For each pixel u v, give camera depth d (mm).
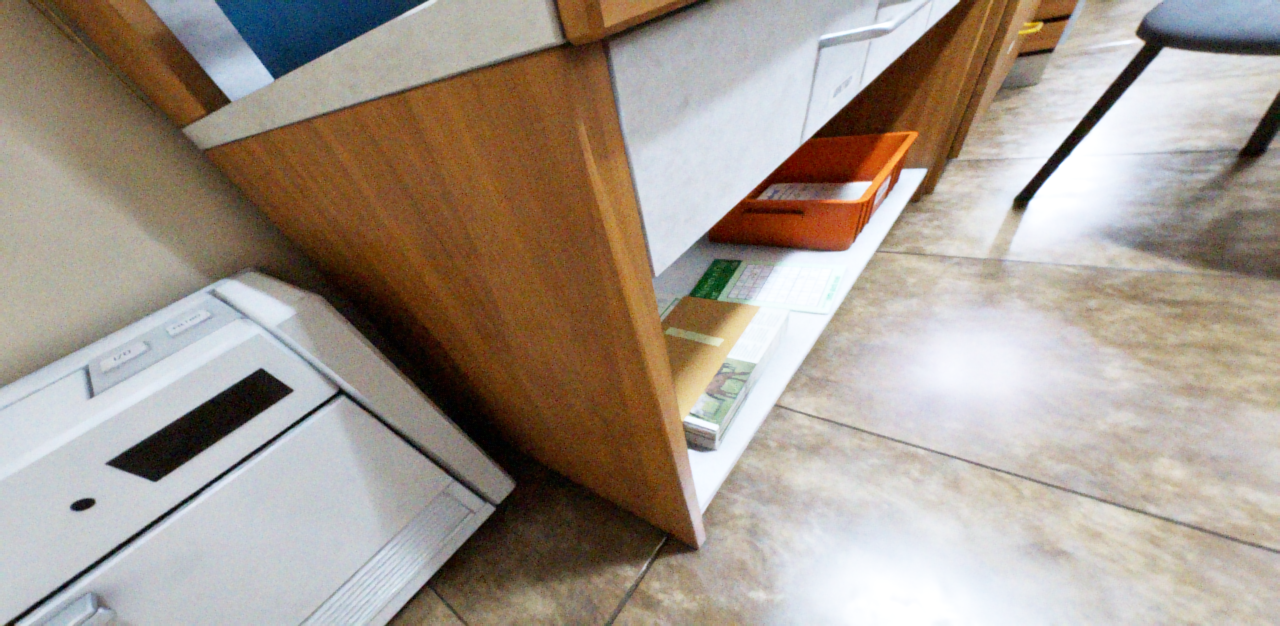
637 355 256
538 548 659
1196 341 637
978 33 839
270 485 406
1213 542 460
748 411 634
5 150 365
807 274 847
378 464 490
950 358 728
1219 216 815
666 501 484
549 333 304
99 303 439
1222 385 580
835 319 873
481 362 470
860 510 579
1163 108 1168
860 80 375
